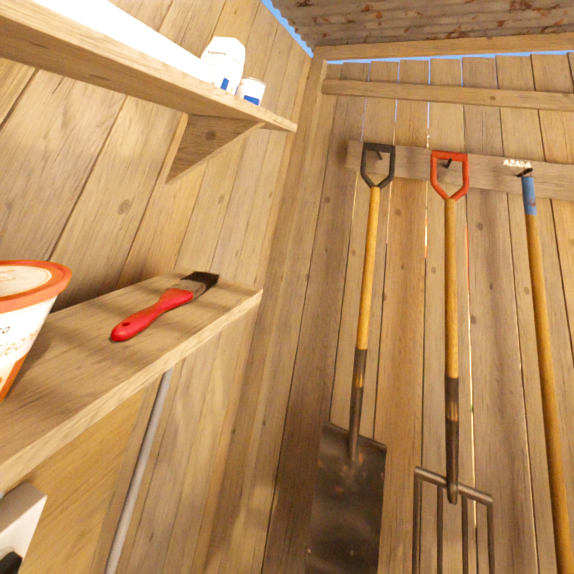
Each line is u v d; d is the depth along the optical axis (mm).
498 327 909
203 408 765
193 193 711
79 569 424
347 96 1365
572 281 917
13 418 239
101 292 511
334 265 1079
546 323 790
